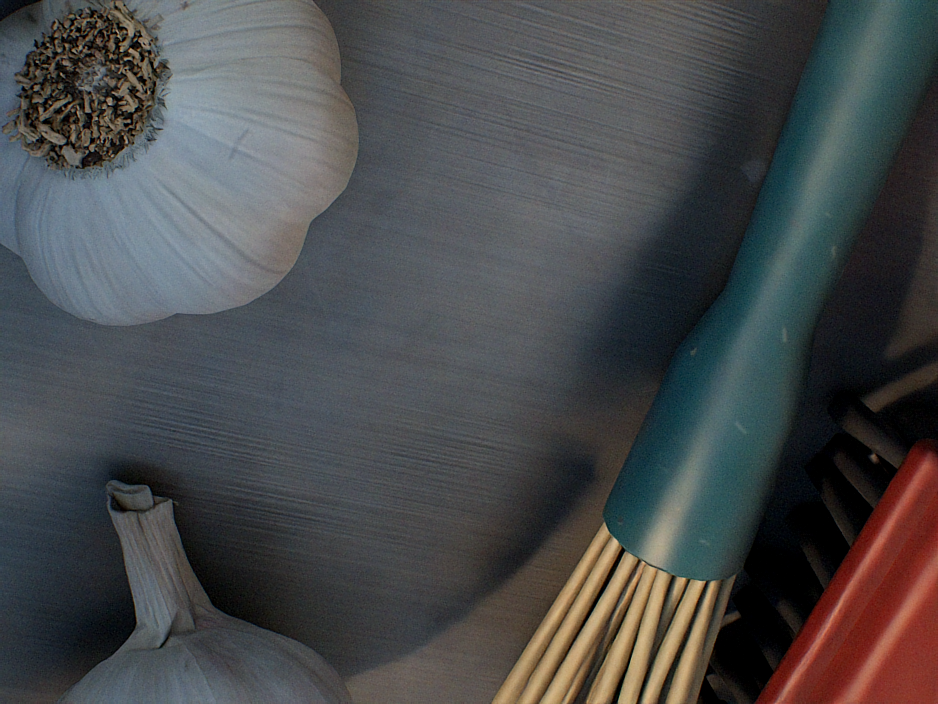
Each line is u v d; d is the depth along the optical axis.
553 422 0.459
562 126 0.423
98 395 0.428
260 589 0.462
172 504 0.446
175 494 0.445
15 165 0.354
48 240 0.351
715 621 0.462
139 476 0.440
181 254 0.349
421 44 0.406
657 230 0.440
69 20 0.350
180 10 0.349
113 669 0.435
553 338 0.448
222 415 0.437
